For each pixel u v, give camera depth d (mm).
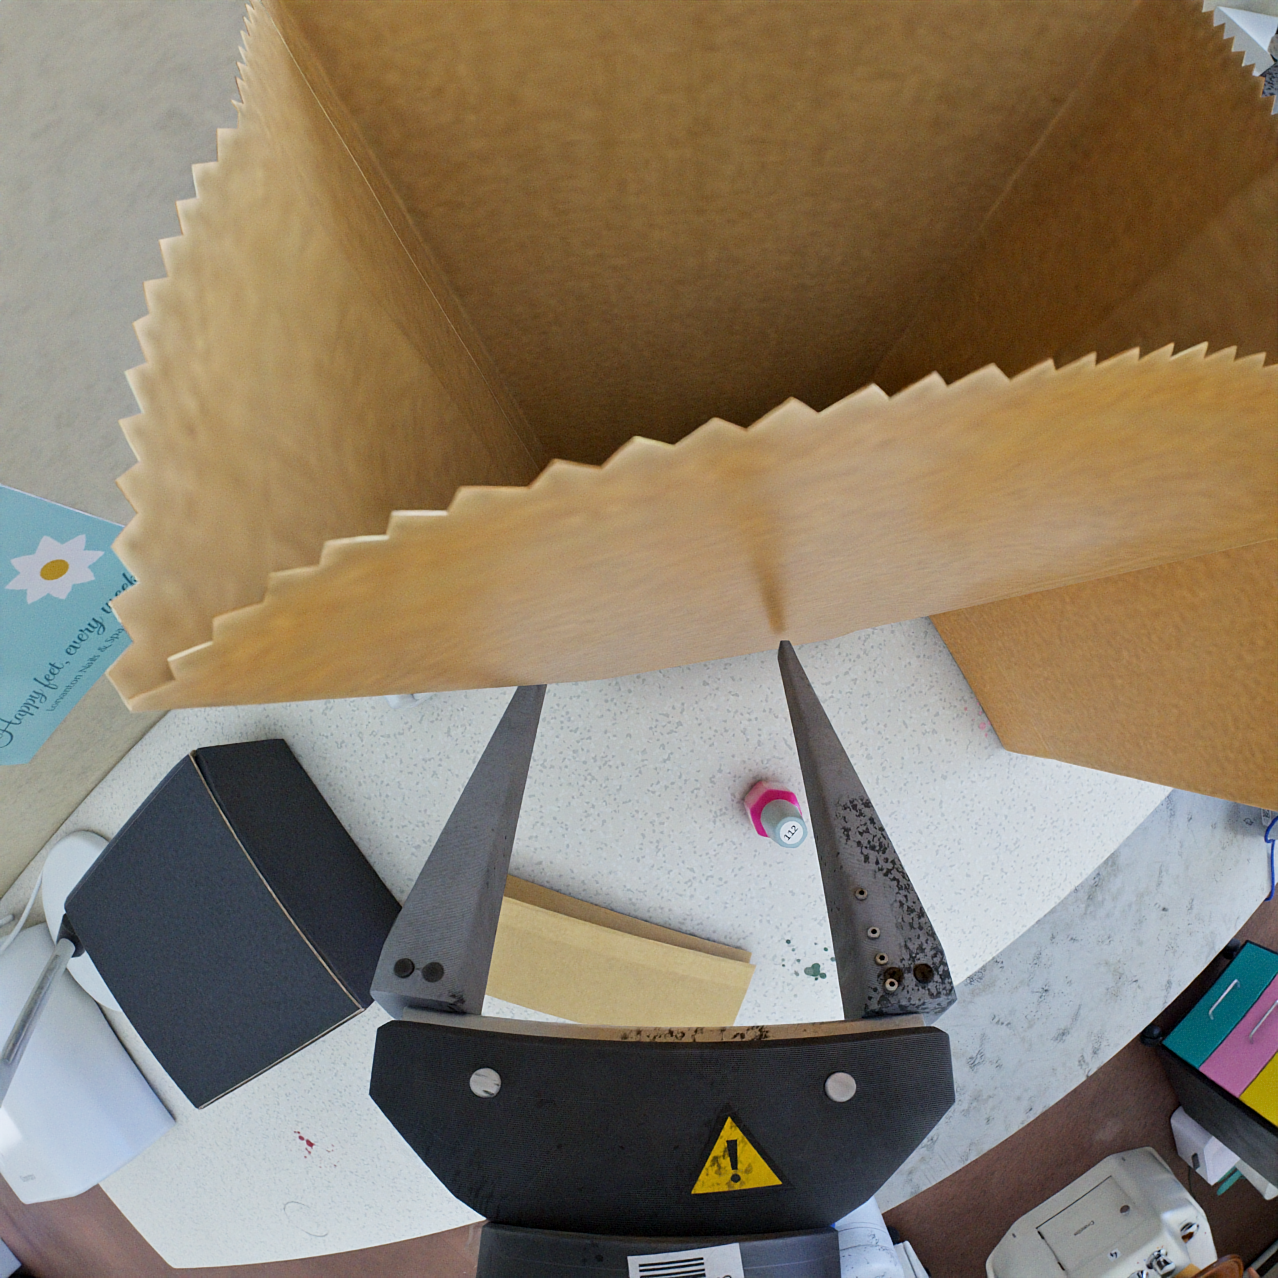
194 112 95
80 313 122
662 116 96
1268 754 140
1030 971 522
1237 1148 642
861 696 368
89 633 251
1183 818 521
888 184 114
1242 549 124
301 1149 365
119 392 160
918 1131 79
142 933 276
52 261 100
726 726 371
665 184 118
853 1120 81
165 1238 361
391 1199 359
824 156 107
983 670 333
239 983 272
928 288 161
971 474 54
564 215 126
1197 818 520
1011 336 129
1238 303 58
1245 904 508
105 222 104
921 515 69
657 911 366
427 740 378
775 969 361
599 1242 57
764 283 160
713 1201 72
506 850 148
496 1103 85
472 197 114
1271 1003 710
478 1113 84
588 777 373
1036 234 107
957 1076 518
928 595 150
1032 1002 520
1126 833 354
